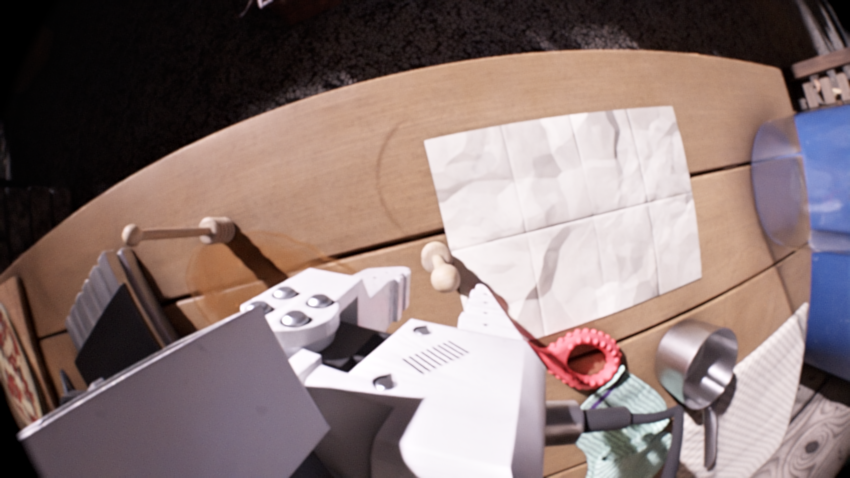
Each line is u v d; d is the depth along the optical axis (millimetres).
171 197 229
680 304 266
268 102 1027
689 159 254
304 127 232
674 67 246
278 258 239
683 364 224
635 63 243
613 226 254
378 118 236
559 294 255
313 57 1023
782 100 258
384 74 1047
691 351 222
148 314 220
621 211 253
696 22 1091
